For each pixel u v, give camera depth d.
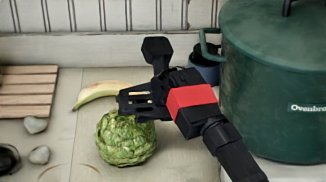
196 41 1.493
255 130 1.111
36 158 1.222
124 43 1.487
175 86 0.947
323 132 1.079
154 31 1.481
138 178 1.220
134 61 1.522
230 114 1.151
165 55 1.045
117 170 1.238
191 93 0.925
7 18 1.450
